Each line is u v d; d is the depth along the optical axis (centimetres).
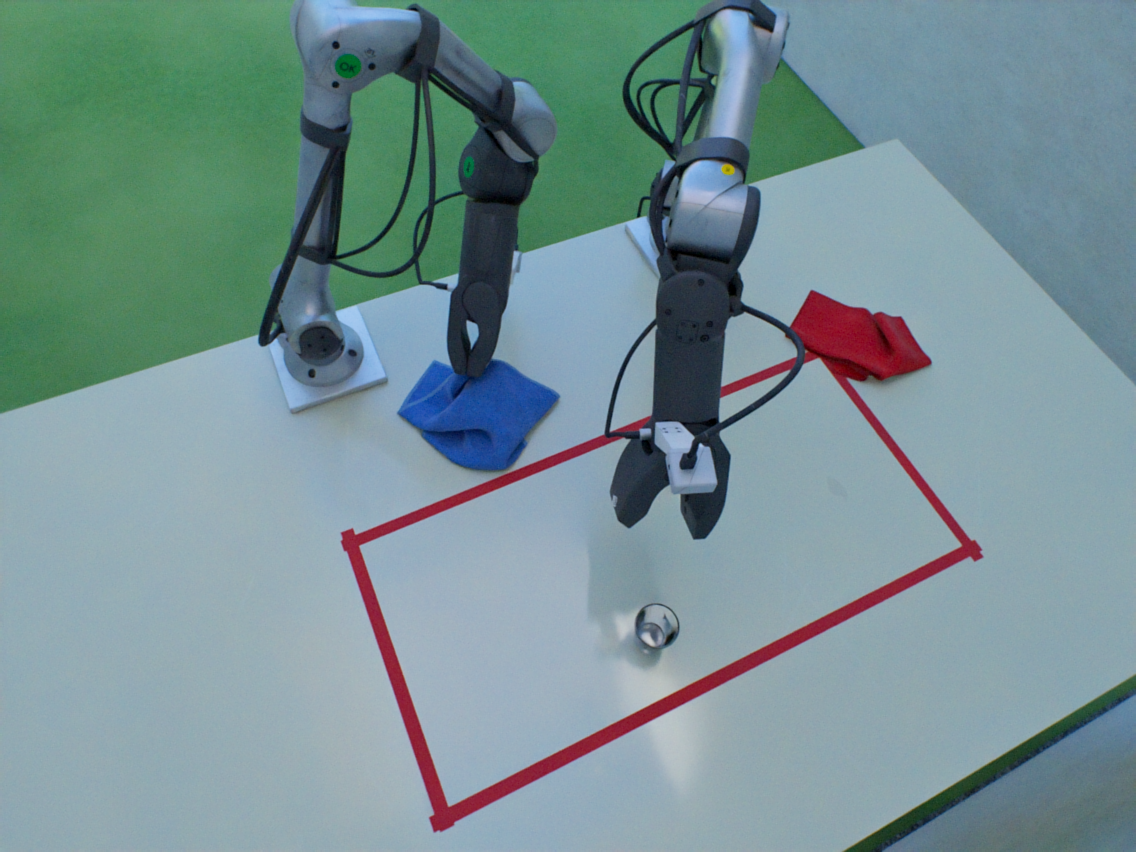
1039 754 159.6
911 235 122.1
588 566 90.7
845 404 104.8
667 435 65.6
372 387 101.5
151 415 97.4
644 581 90.2
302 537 90.4
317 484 94.0
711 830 77.4
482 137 83.8
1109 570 94.6
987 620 90.4
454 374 96.5
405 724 80.6
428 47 68.2
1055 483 100.5
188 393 99.3
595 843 76.1
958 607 91.0
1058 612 91.4
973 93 210.8
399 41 66.3
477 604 87.6
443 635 85.6
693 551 92.5
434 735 80.3
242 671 82.4
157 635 83.7
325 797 76.7
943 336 112.0
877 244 120.6
